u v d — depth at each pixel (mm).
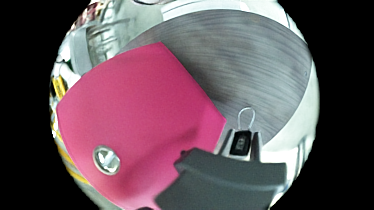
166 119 116
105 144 60
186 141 119
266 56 72
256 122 144
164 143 102
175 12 123
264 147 804
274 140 628
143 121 98
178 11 119
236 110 165
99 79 74
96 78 72
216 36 104
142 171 71
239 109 159
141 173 69
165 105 123
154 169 80
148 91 115
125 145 75
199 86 186
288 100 68
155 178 74
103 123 67
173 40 151
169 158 96
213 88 171
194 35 123
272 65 71
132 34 1044
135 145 82
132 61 112
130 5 565
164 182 76
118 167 57
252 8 175
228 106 173
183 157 66
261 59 81
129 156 72
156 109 113
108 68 86
